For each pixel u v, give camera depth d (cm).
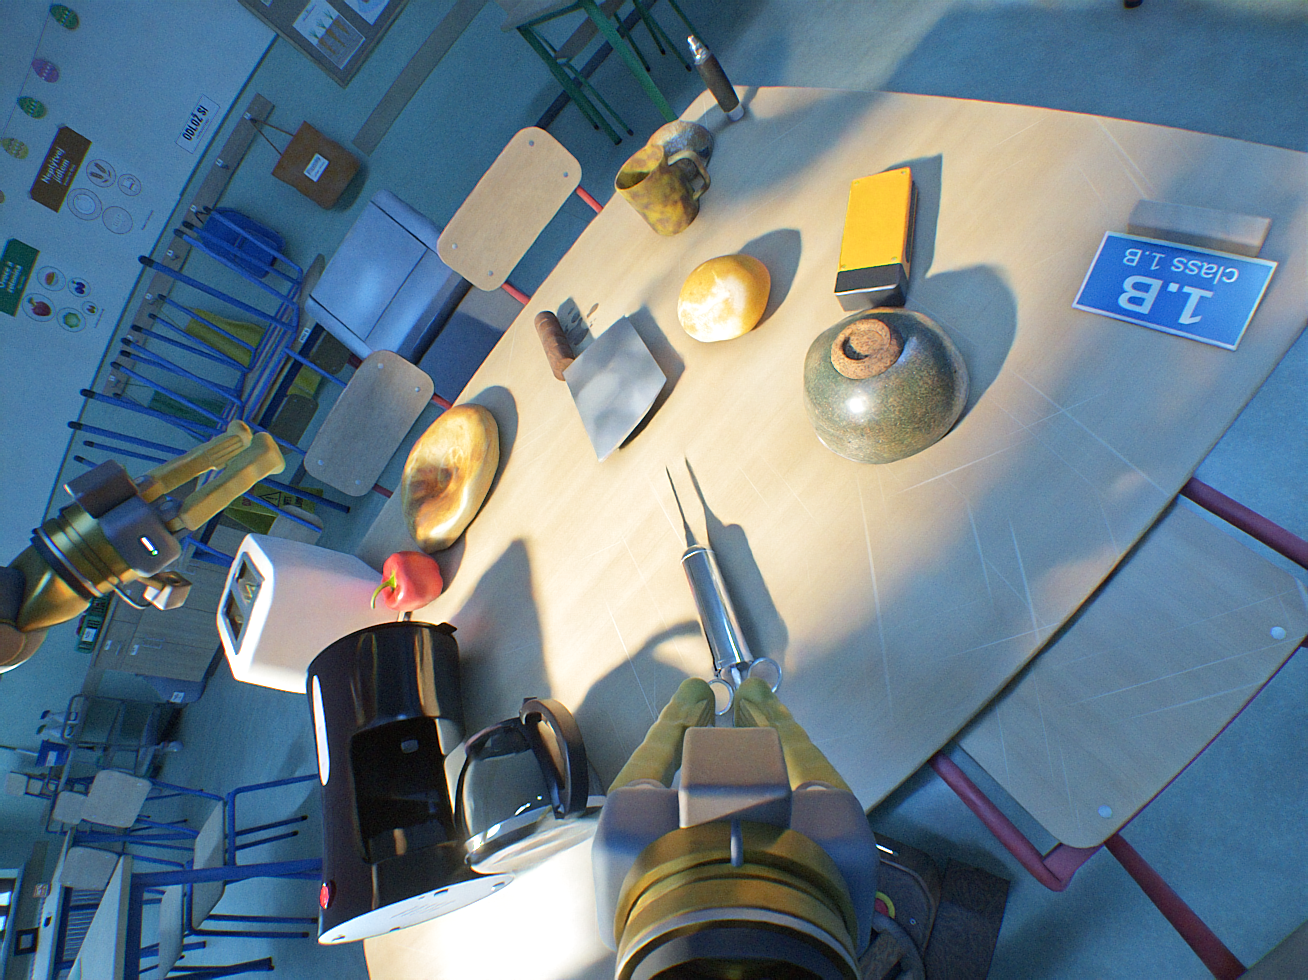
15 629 23.9
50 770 324.5
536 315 69.8
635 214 70.3
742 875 11.7
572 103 286.0
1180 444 25.8
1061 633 45.8
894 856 64.3
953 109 43.3
